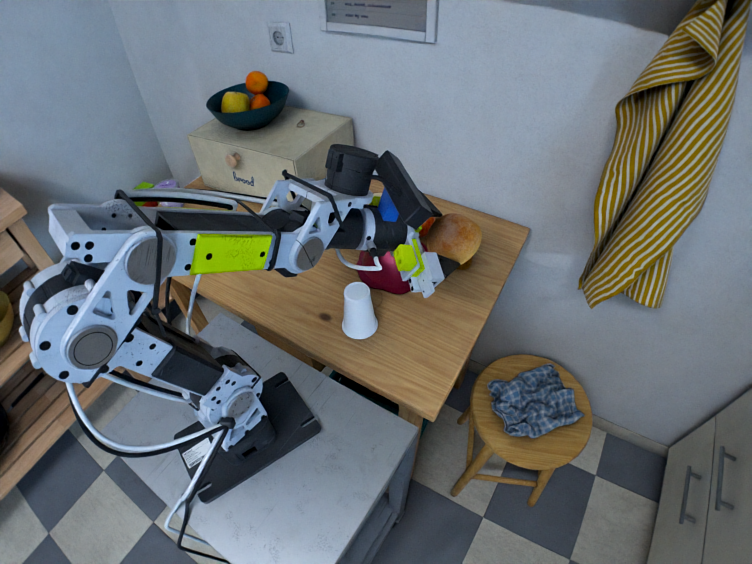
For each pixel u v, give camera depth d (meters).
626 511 1.126
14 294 1.185
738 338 0.809
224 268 0.355
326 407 0.625
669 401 1.066
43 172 1.238
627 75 0.619
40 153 1.201
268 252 0.398
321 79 0.985
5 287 1.210
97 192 1.468
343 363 0.705
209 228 0.345
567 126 0.746
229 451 0.510
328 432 0.597
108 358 0.291
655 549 0.913
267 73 1.062
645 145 0.561
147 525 1.141
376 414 0.615
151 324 0.367
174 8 1.054
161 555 1.080
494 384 0.956
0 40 0.941
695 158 0.507
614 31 0.582
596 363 1.138
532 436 0.857
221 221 0.375
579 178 0.806
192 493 0.441
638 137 0.570
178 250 0.312
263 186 0.973
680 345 0.924
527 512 1.158
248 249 0.368
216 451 0.446
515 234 0.927
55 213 0.257
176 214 0.347
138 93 1.450
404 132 0.969
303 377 0.663
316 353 0.721
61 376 0.272
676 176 0.532
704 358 0.902
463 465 1.275
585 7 0.582
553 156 0.806
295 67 0.999
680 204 0.545
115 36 1.258
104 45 1.238
